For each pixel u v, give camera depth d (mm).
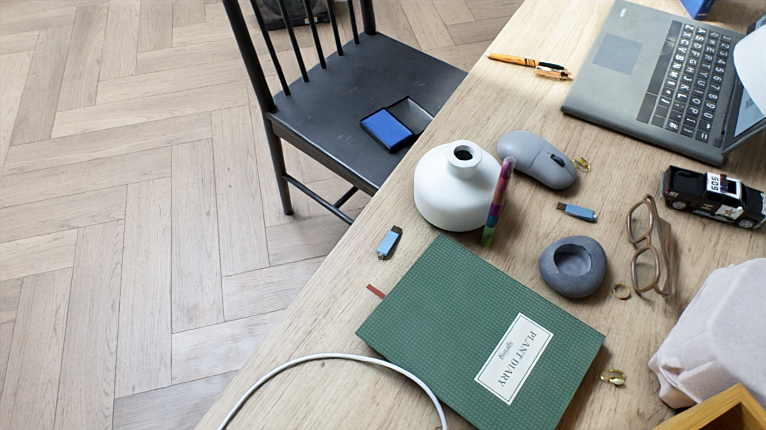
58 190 1596
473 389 484
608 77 751
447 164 579
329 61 1246
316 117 1132
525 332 516
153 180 1616
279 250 1461
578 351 505
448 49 1993
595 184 653
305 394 501
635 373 510
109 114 1796
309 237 1486
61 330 1321
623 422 483
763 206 595
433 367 497
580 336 514
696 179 627
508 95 752
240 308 1356
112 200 1571
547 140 698
